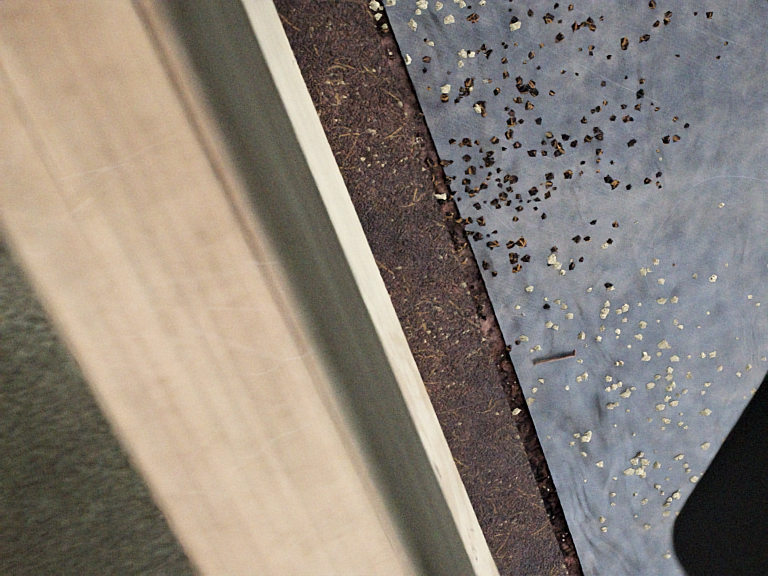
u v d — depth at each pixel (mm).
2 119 106
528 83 1014
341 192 712
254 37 217
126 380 121
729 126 1066
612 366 1171
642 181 1078
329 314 137
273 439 127
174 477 127
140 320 118
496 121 1027
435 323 1115
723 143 1073
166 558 184
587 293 1126
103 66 105
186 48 107
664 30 1012
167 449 125
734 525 108
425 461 255
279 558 135
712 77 1040
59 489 174
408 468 178
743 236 1124
